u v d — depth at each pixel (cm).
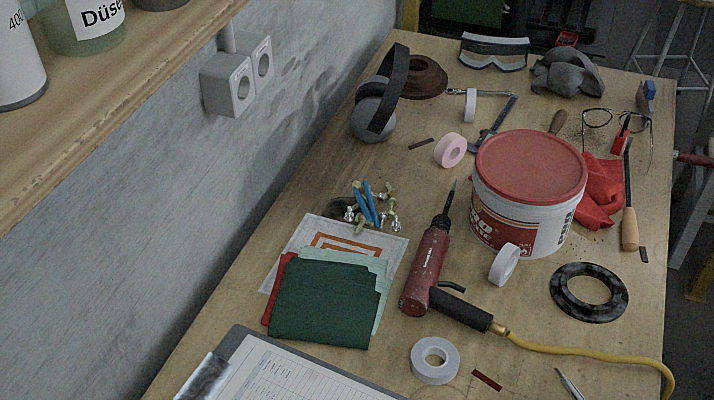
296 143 141.4
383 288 110.3
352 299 106.2
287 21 122.3
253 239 119.5
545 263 115.2
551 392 97.2
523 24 195.7
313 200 126.8
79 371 87.8
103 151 81.5
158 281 101.4
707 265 206.4
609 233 120.4
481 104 149.4
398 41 169.3
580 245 118.3
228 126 110.6
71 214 78.7
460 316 103.7
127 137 85.3
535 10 196.1
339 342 101.8
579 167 111.8
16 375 76.5
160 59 59.9
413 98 150.5
